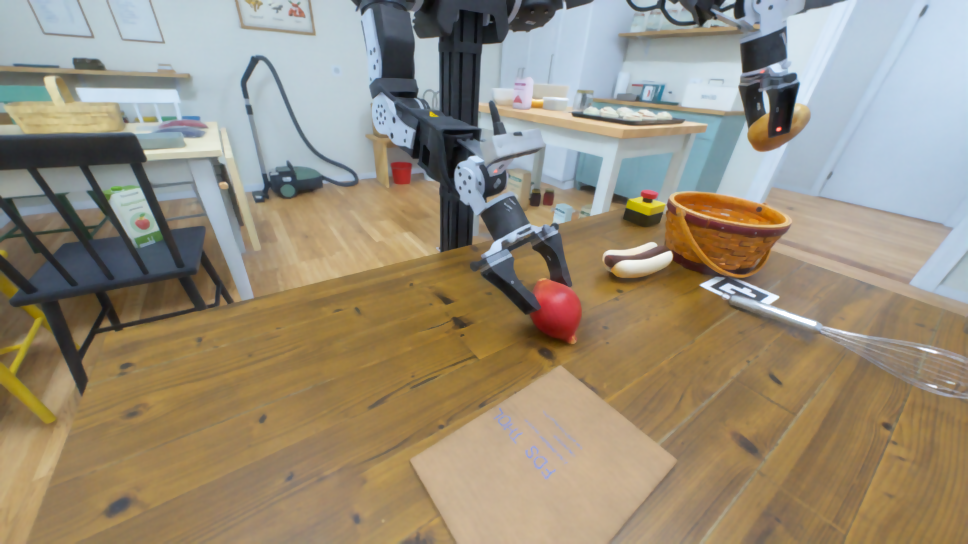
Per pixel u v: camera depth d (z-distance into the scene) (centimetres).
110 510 26.8
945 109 311.4
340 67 306.5
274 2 263.9
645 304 55.9
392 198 312.1
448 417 35.6
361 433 33.5
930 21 306.8
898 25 321.2
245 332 45.2
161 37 239.1
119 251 113.2
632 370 42.8
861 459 33.9
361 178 360.5
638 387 40.5
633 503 28.9
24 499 88.7
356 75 317.2
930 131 321.0
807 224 309.1
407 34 53.5
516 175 214.2
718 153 263.6
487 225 46.8
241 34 261.7
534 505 28.4
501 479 30.1
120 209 108.7
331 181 322.9
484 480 29.9
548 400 37.7
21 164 75.5
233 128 283.8
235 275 151.4
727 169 284.6
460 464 31.0
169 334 44.1
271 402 36.1
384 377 39.8
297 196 303.4
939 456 34.6
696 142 259.6
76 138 77.4
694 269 66.7
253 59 251.3
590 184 348.7
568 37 310.2
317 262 203.4
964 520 29.4
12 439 102.1
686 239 65.5
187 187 283.8
